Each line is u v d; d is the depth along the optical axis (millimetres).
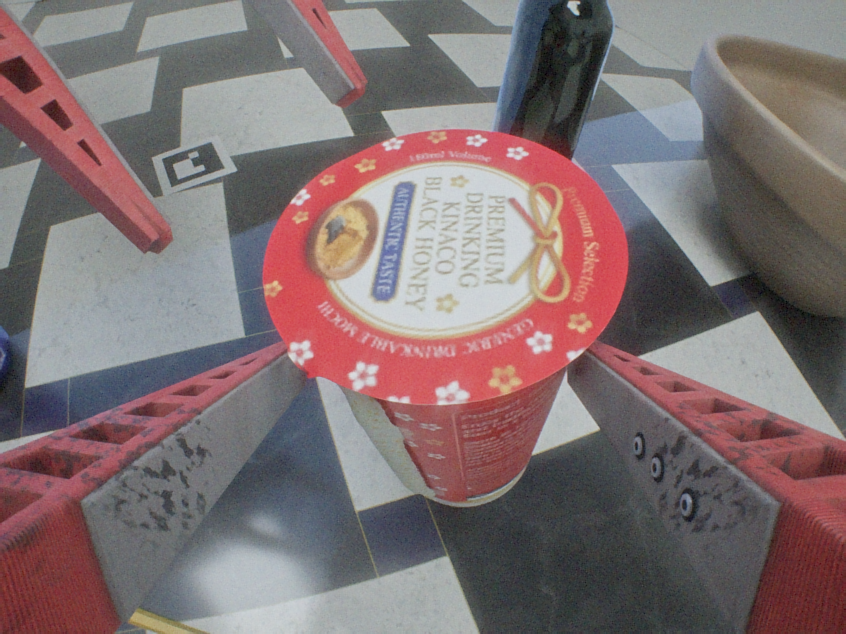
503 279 88
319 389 238
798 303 298
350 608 179
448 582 189
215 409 61
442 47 488
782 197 220
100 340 241
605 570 194
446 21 542
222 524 194
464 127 388
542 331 80
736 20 476
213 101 391
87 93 403
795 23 426
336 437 224
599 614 182
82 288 260
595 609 183
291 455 217
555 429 236
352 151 355
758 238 275
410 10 558
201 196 314
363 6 557
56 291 257
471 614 181
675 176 385
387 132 374
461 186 103
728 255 330
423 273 91
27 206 300
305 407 232
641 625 178
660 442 54
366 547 196
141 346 242
